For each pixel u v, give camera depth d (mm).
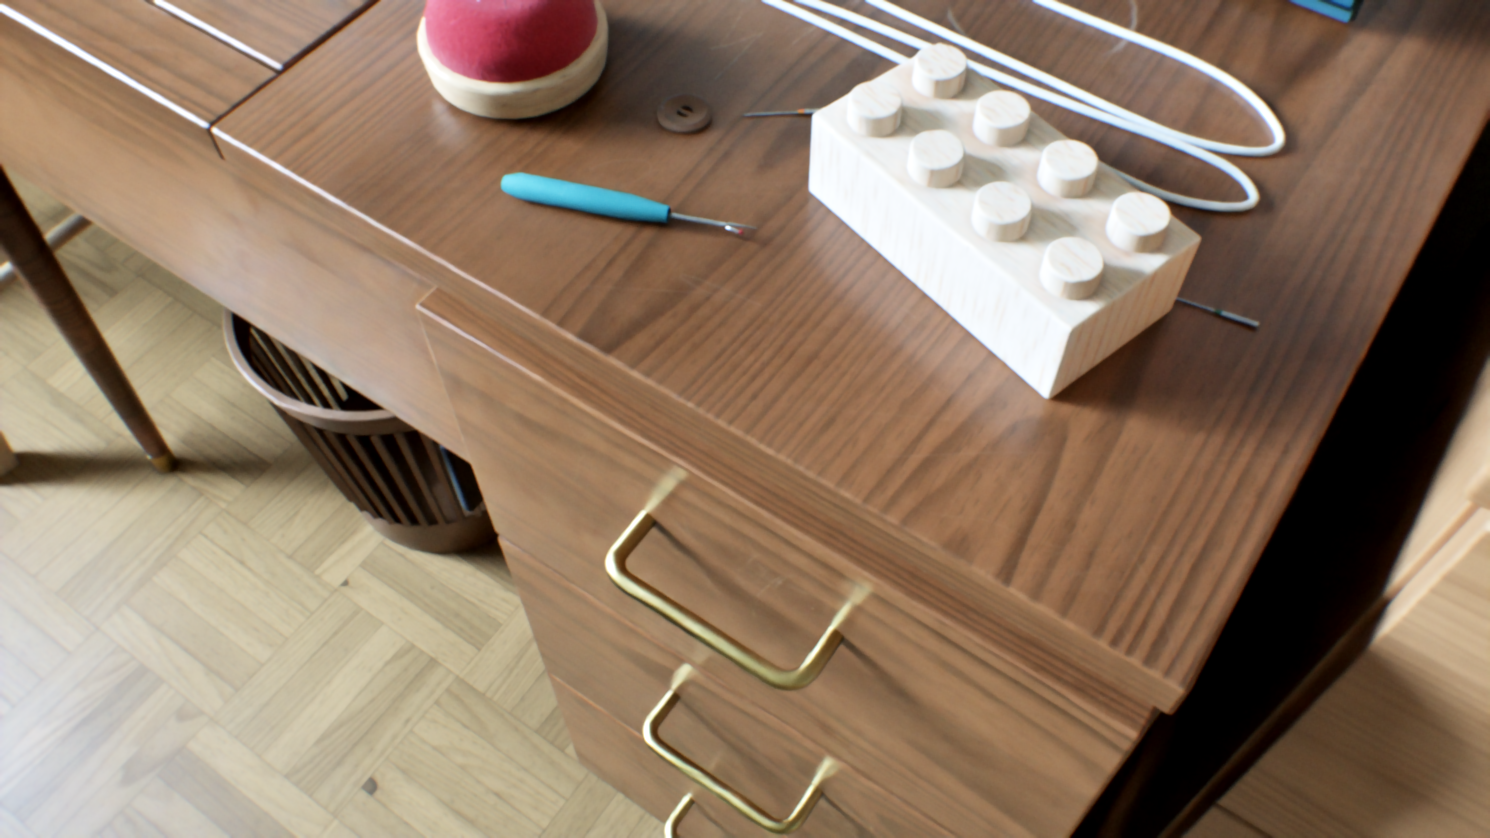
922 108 455
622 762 857
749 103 514
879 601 436
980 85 462
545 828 1102
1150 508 406
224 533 1267
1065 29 539
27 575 1241
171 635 1204
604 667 710
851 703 522
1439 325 685
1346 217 478
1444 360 585
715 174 491
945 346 443
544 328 454
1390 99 514
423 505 1281
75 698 1169
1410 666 401
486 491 609
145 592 1230
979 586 399
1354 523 575
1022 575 393
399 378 623
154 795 1118
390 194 485
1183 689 372
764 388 433
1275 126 502
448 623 1211
